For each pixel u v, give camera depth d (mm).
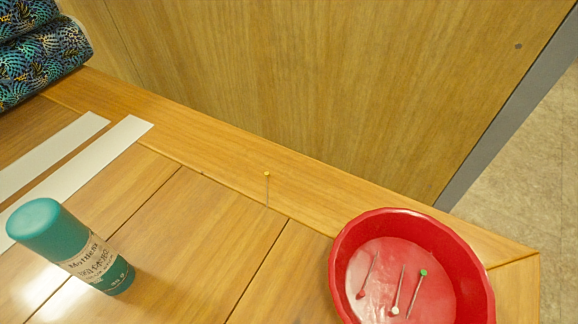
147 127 347
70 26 386
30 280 236
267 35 640
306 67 644
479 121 525
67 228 167
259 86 765
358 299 225
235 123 944
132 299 228
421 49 493
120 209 278
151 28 836
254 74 744
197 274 240
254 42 673
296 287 234
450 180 652
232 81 808
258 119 865
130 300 227
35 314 221
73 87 396
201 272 241
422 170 671
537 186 1241
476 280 215
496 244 257
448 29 453
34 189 291
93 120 355
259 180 299
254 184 296
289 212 276
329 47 581
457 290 226
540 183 1251
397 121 616
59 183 295
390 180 748
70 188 292
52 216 159
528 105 466
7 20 321
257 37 658
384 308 221
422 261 244
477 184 1246
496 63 450
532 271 242
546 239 1090
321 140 782
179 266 244
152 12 787
